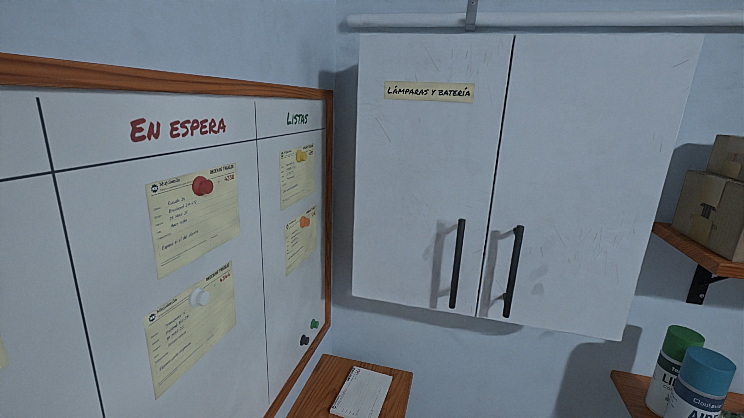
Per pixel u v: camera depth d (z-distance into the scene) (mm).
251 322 575
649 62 514
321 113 761
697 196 657
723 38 658
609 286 608
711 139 702
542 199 598
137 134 337
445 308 694
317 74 750
